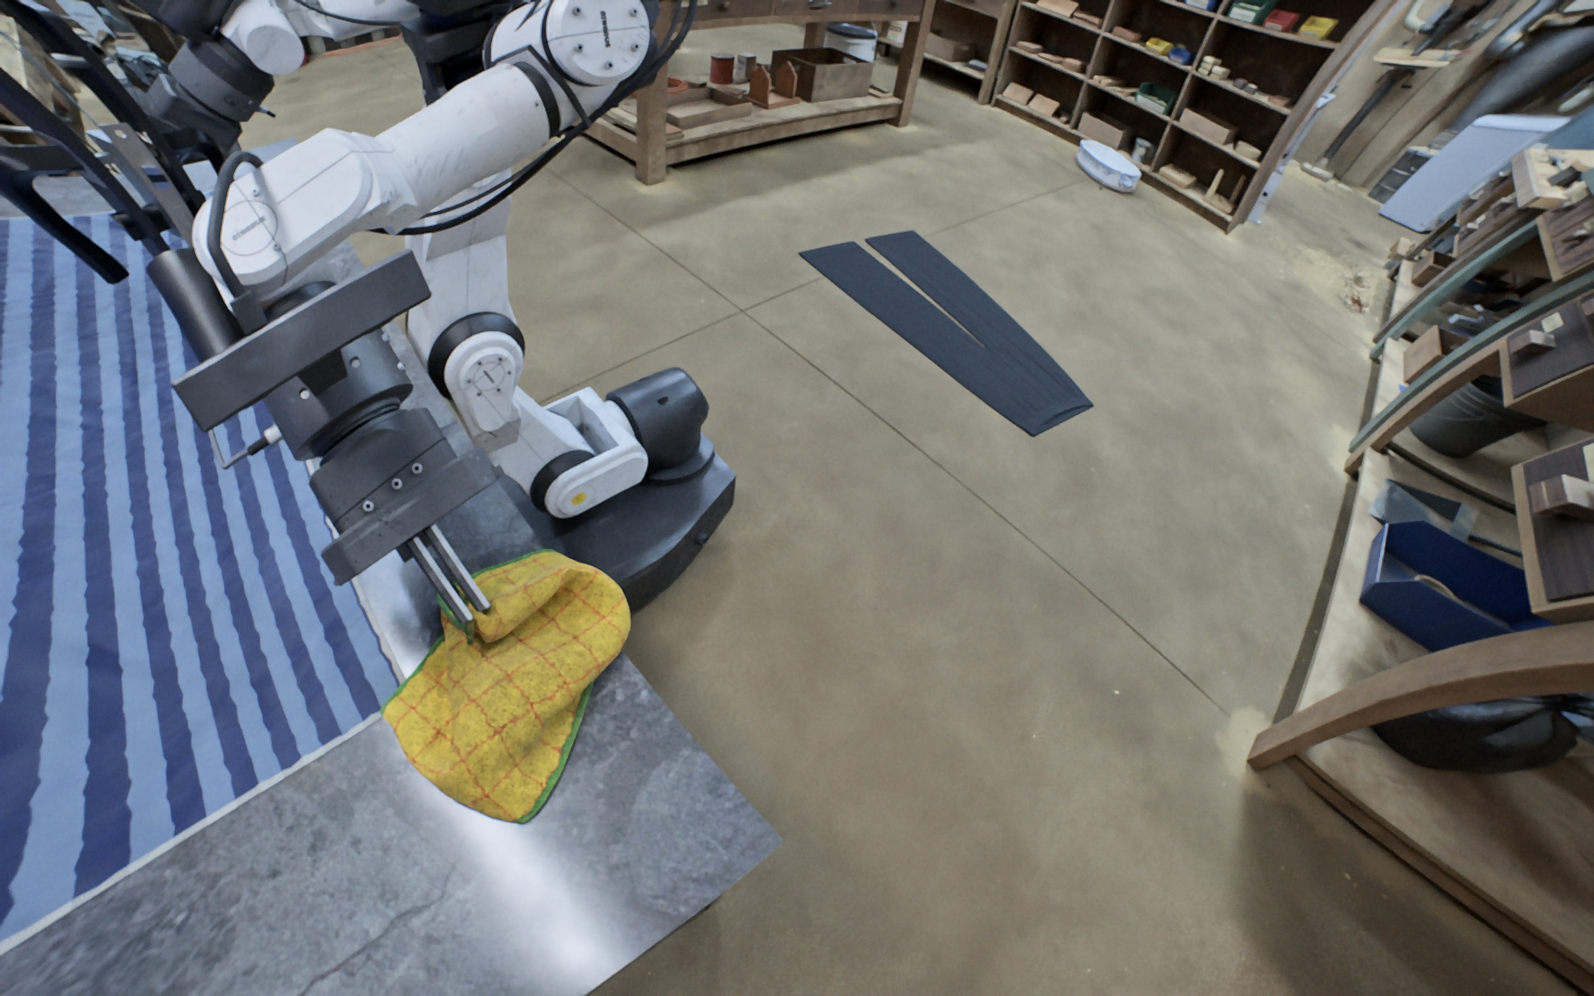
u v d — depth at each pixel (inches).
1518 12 167.53
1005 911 37.34
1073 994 33.39
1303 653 52.89
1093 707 48.46
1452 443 69.16
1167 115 124.29
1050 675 50.27
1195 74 111.63
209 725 13.27
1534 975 37.41
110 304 24.18
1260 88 113.94
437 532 13.92
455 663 15.03
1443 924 38.15
